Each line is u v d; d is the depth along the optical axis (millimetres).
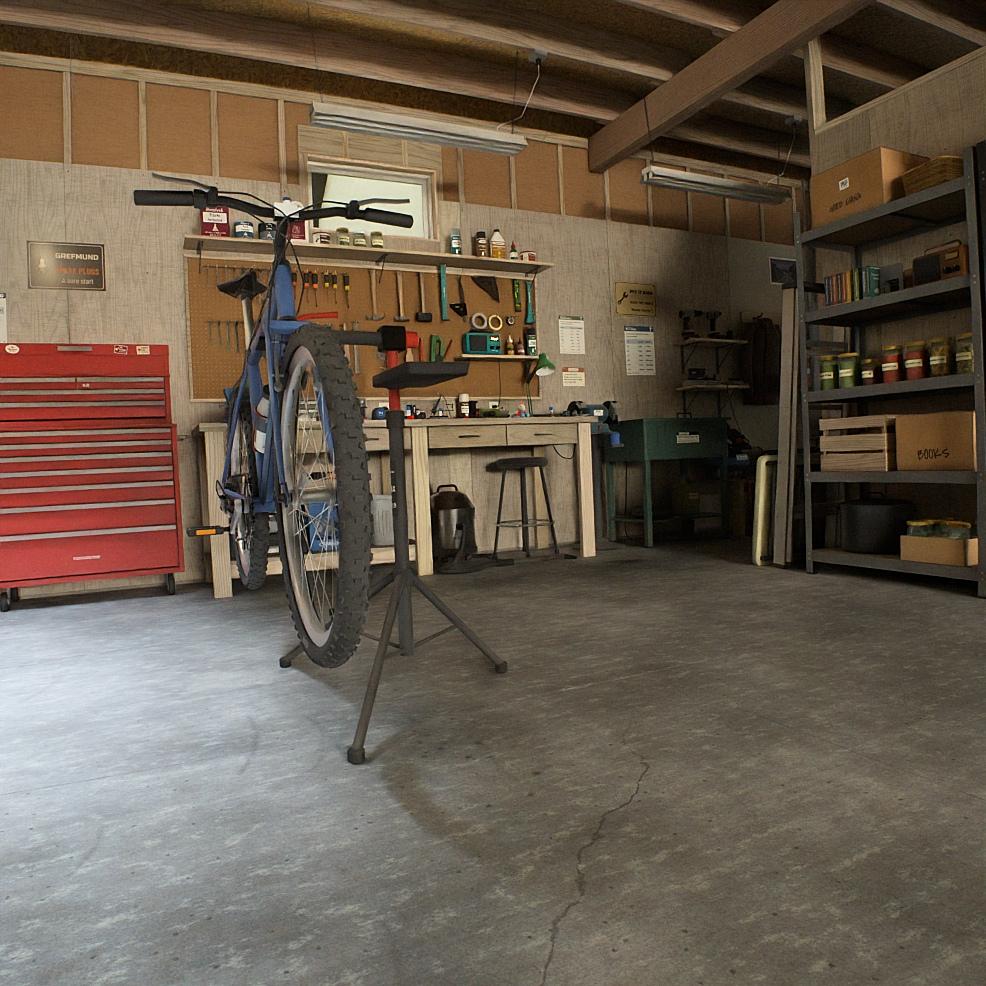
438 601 2129
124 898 1078
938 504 3487
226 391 3751
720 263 6017
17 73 3861
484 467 5114
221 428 3703
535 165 5275
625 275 5605
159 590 4063
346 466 1128
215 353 4317
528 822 1286
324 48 4256
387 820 1314
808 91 4001
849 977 843
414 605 3345
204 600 3690
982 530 2855
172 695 2110
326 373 1187
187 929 1000
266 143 4459
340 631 1212
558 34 4245
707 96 4314
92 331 4050
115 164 4094
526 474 5258
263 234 4262
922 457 3133
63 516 3572
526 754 1591
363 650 2562
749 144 5765
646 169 4607
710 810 1292
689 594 3304
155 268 4186
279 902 1065
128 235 4119
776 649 2321
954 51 4652
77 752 1679
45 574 3539
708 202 5980
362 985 880
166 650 2660
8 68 3841
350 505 1126
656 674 2128
